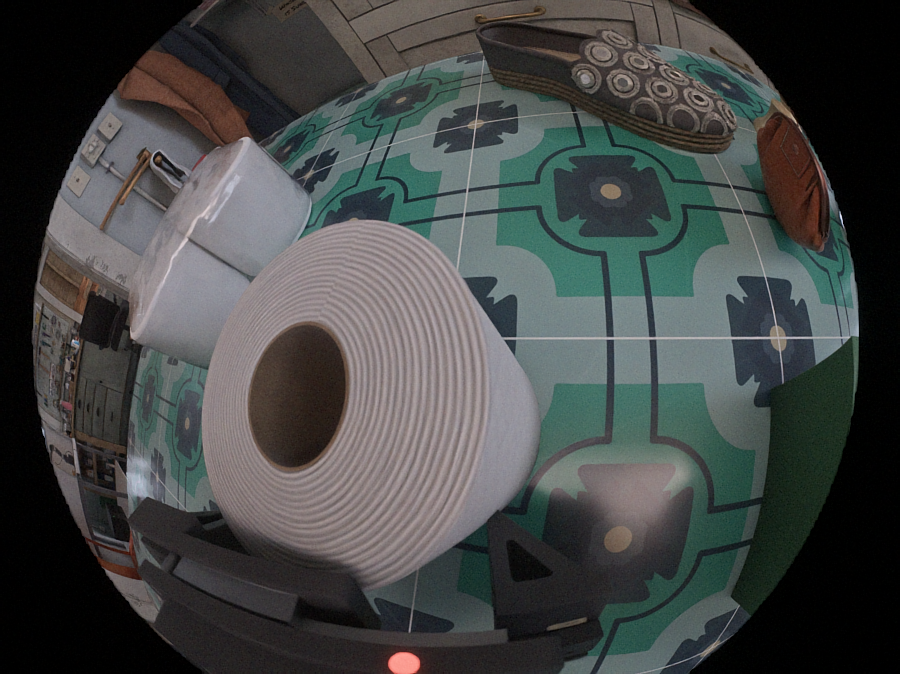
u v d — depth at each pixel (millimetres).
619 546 114
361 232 92
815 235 71
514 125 226
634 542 112
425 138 260
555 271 173
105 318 1692
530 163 206
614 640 91
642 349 142
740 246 131
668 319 141
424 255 80
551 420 149
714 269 136
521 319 172
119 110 325
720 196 143
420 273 78
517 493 138
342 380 128
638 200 166
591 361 151
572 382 151
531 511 137
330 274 91
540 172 200
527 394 117
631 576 105
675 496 112
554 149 203
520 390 101
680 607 84
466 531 74
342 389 130
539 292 173
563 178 192
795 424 73
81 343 1650
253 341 96
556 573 71
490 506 83
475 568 135
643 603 96
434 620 129
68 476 640
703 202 148
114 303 1770
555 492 136
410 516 59
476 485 60
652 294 148
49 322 1268
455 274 74
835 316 81
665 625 83
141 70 266
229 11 408
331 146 327
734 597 64
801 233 85
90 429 1669
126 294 591
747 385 111
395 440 66
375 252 87
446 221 214
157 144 556
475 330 68
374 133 299
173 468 262
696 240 145
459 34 375
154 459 291
